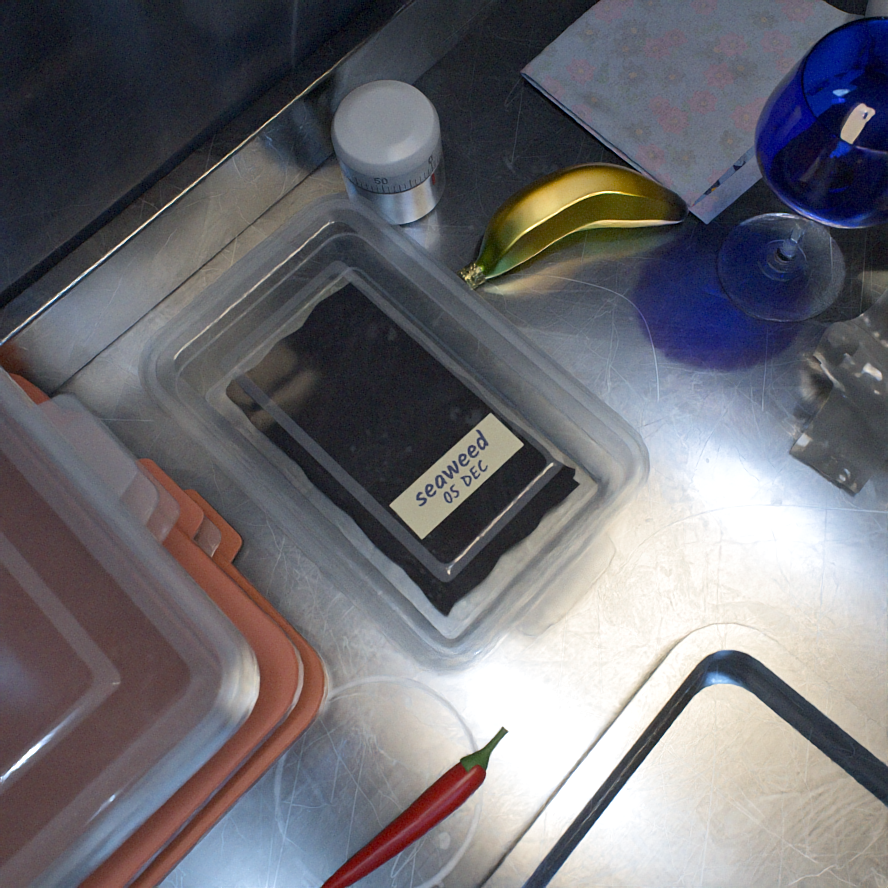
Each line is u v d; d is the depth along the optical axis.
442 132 0.559
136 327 0.523
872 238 0.523
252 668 0.394
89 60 0.407
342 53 0.506
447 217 0.539
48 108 0.408
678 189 0.532
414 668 0.454
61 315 0.474
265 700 0.388
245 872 0.428
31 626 0.403
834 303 0.511
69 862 0.373
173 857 0.421
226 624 0.399
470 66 0.574
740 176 0.538
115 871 0.369
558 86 0.557
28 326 0.461
